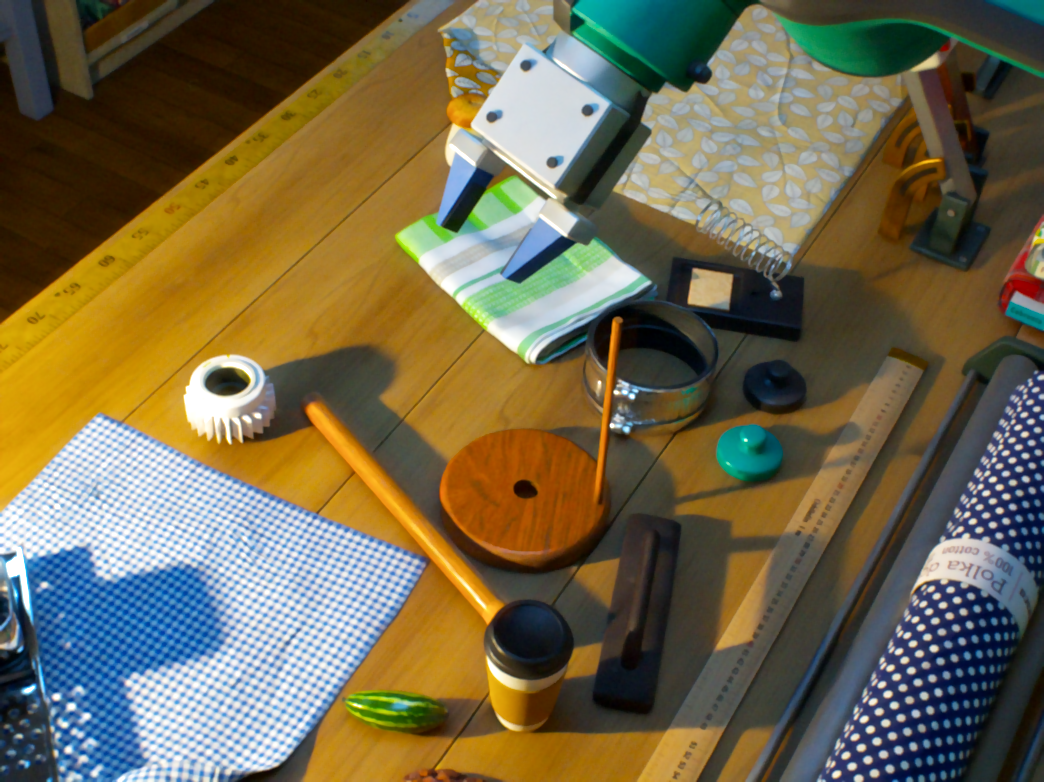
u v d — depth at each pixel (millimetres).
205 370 1312
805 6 627
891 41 685
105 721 1123
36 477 1282
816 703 1173
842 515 1301
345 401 1366
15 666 1118
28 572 1185
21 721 1097
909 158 1677
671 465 1336
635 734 1144
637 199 1595
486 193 1558
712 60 1788
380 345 1419
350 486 1297
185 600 1203
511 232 1525
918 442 1374
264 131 1638
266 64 3246
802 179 1637
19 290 2709
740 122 1704
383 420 1353
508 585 1234
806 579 1250
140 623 1185
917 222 1598
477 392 1384
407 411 1362
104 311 1428
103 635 1175
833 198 1617
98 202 2893
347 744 1123
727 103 1728
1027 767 1130
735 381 1415
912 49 710
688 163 1645
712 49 754
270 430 1336
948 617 1087
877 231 1583
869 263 1546
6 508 1255
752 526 1293
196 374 1310
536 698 1087
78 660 1158
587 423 1366
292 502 1280
